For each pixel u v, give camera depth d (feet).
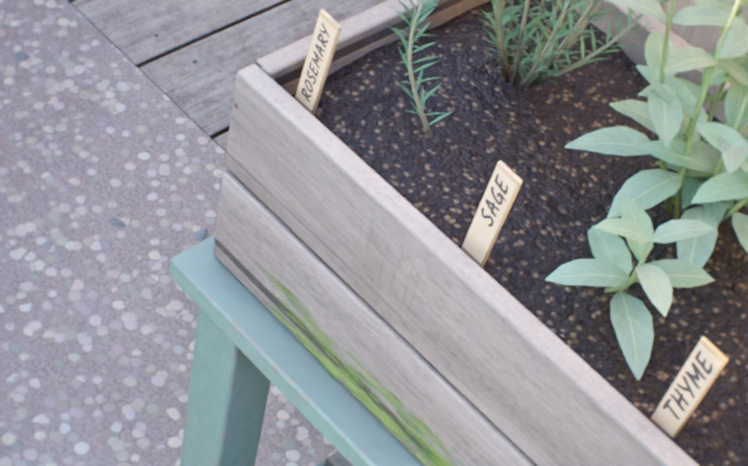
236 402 3.732
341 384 3.401
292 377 3.392
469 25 3.531
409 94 3.174
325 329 3.336
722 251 3.157
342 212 3.091
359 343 3.255
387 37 3.410
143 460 4.803
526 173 3.246
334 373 3.380
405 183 3.148
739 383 2.924
